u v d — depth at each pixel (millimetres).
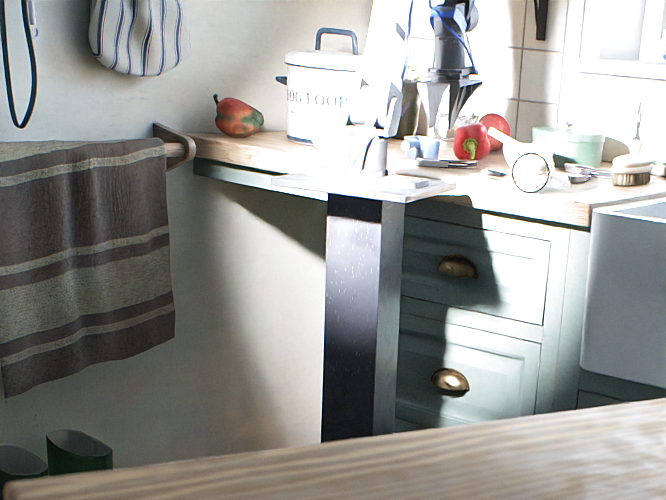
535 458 890
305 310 3118
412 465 857
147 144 2488
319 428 3276
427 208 2414
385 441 900
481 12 2908
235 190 2830
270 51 2821
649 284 2153
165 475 804
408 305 2494
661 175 2638
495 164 2632
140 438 2775
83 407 2627
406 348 2527
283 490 795
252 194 2876
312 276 3109
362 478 826
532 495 820
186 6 2514
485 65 2934
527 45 2865
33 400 2523
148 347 2594
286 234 2998
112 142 2425
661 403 1045
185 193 2713
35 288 2356
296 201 2999
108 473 799
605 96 2793
